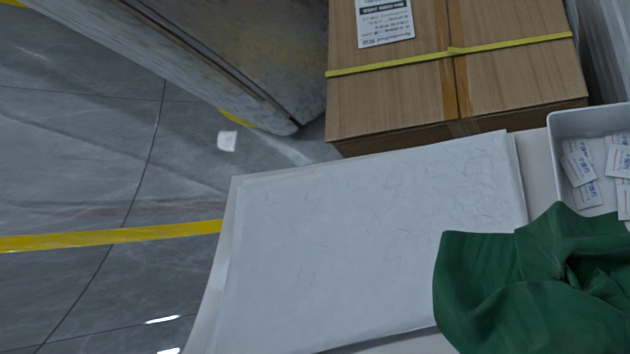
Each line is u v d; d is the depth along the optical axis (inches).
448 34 28.21
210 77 45.83
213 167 54.31
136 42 43.21
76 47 60.36
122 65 59.86
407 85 26.43
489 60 27.26
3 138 54.86
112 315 46.99
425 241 18.51
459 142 20.67
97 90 58.10
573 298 16.17
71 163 53.95
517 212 19.12
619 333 16.23
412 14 29.04
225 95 47.98
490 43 27.85
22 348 46.13
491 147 20.57
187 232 50.63
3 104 56.53
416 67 27.05
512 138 20.84
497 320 16.99
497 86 26.42
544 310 16.48
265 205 19.20
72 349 45.87
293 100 52.44
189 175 53.76
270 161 54.82
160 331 46.17
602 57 36.52
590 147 21.12
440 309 16.68
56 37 60.68
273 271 17.91
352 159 20.91
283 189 19.54
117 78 59.01
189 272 48.67
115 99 57.75
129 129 56.11
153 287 48.05
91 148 54.83
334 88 26.27
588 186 20.01
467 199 19.38
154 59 45.92
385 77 26.68
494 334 16.82
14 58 59.02
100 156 54.45
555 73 26.86
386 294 17.53
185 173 53.87
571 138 21.21
